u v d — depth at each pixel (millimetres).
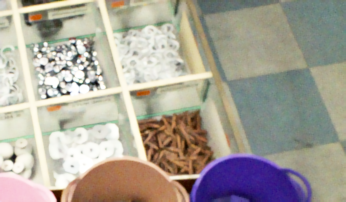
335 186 1897
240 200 785
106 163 709
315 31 2160
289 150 1958
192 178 806
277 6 2216
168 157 986
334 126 1990
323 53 2118
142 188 748
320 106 2025
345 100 2031
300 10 2204
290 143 1969
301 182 1908
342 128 1985
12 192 756
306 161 1939
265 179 744
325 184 1901
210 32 2175
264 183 751
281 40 2148
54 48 1098
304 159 1942
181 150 993
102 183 743
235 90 2065
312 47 2130
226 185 779
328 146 1959
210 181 752
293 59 2111
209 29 2181
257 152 1960
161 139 1008
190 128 1010
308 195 679
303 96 2044
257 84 2072
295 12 2201
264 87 2066
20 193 752
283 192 728
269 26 2177
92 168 704
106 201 783
